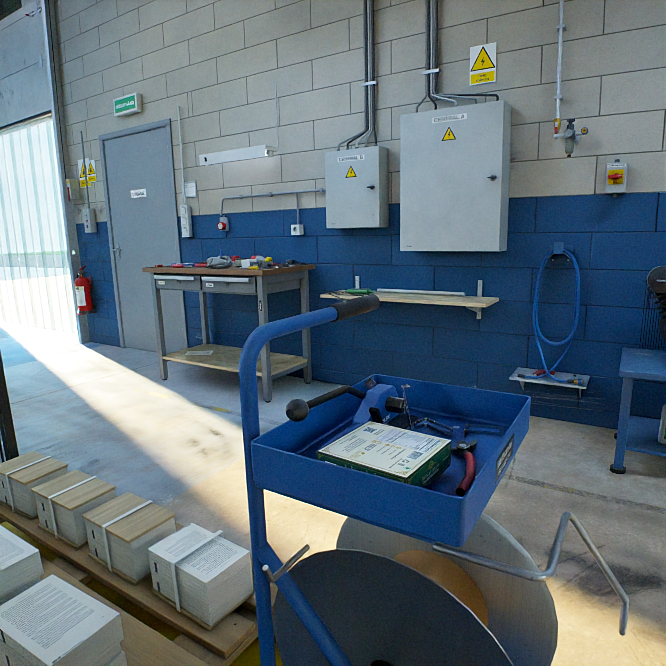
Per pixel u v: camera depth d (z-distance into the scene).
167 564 1.150
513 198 2.765
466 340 3.075
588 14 2.392
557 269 2.712
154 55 4.045
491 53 2.667
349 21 3.079
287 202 3.603
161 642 1.055
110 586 1.250
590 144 2.507
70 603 0.900
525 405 0.745
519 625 0.814
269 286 3.256
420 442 0.642
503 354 2.966
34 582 1.013
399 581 0.688
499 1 2.598
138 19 4.069
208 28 3.689
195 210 4.122
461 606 0.641
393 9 2.914
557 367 2.811
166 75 4.014
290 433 0.713
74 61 4.635
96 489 1.461
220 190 3.930
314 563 0.771
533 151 2.660
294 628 0.828
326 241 3.487
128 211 4.601
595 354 2.688
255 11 3.436
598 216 2.552
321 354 3.700
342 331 3.560
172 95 4.019
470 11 2.686
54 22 4.674
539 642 0.799
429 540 0.551
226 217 3.914
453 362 3.149
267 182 3.665
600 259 2.586
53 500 1.400
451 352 3.143
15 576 0.972
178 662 1.002
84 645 0.814
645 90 2.331
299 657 0.836
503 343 2.953
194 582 1.094
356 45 3.085
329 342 3.640
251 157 3.437
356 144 3.143
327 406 0.795
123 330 5.001
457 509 0.493
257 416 0.678
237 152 3.495
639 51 2.310
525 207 2.740
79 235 5.109
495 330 2.965
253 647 1.211
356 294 3.189
